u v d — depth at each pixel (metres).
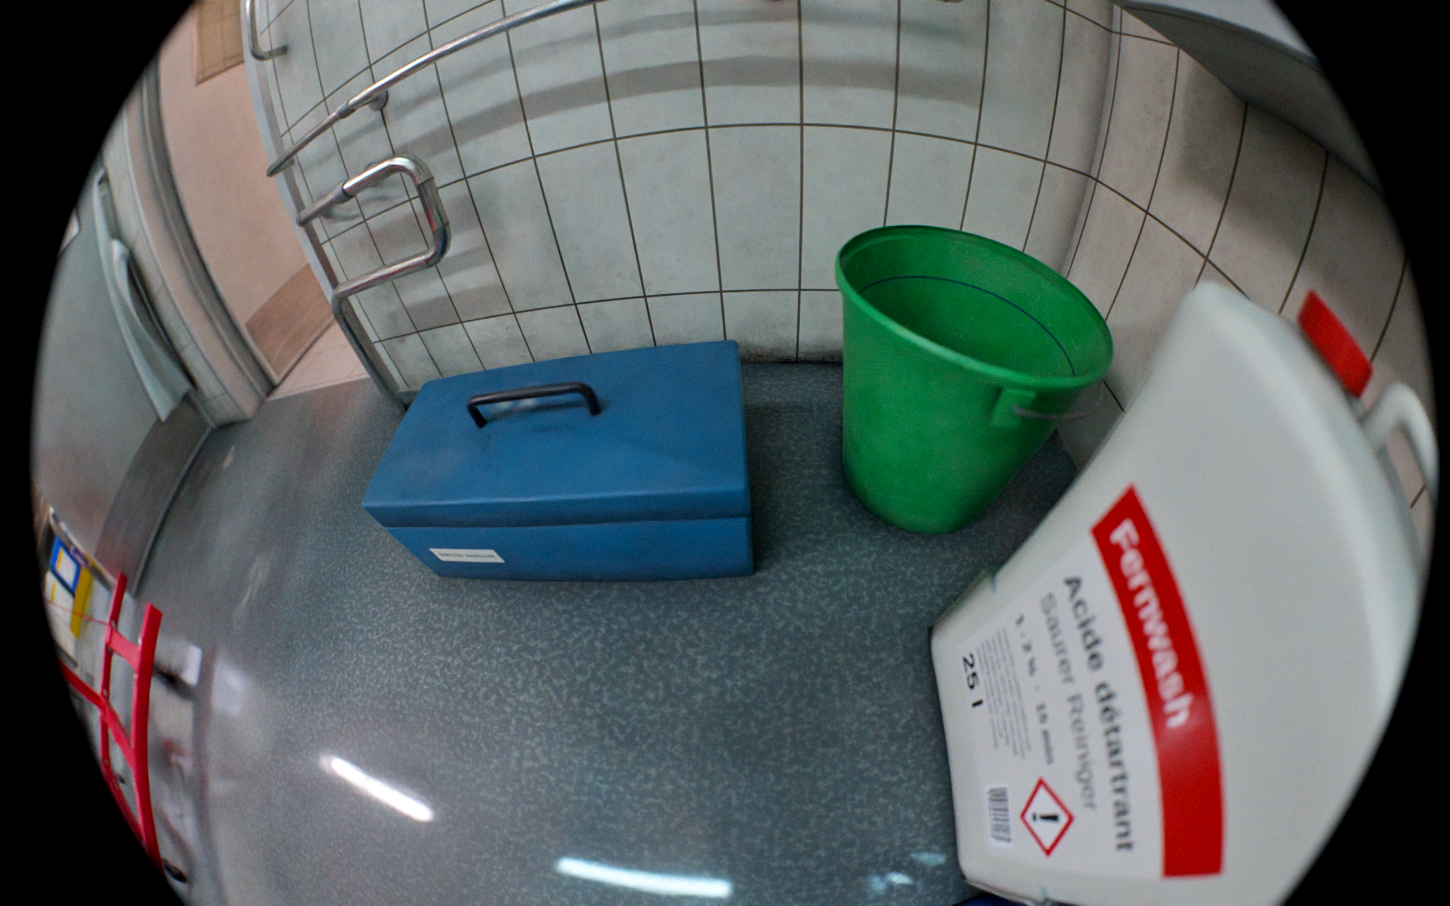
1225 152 0.149
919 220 0.521
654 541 0.420
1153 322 0.355
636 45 0.353
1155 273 0.332
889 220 0.527
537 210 0.522
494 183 0.481
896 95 0.389
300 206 0.419
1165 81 0.181
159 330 0.473
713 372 0.452
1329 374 0.053
